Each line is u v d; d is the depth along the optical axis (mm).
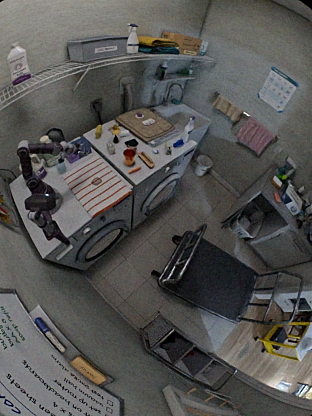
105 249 1441
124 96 1238
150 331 1281
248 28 544
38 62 477
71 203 880
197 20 712
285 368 1075
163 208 2052
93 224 934
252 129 1376
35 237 762
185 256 1538
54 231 504
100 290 1547
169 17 613
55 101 815
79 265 1309
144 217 1821
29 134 849
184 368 909
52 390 129
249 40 668
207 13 616
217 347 1374
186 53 891
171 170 1291
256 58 795
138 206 1356
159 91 1474
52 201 430
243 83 1125
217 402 473
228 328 1491
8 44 212
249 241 1918
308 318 1154
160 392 407
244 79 1081
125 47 587
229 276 1497
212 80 1347
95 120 1246
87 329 588
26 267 537
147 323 1460
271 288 1134
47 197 412
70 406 111
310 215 1258
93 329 640
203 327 1488
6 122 626
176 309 1561
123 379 379
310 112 766
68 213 852
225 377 811
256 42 638
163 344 1093
